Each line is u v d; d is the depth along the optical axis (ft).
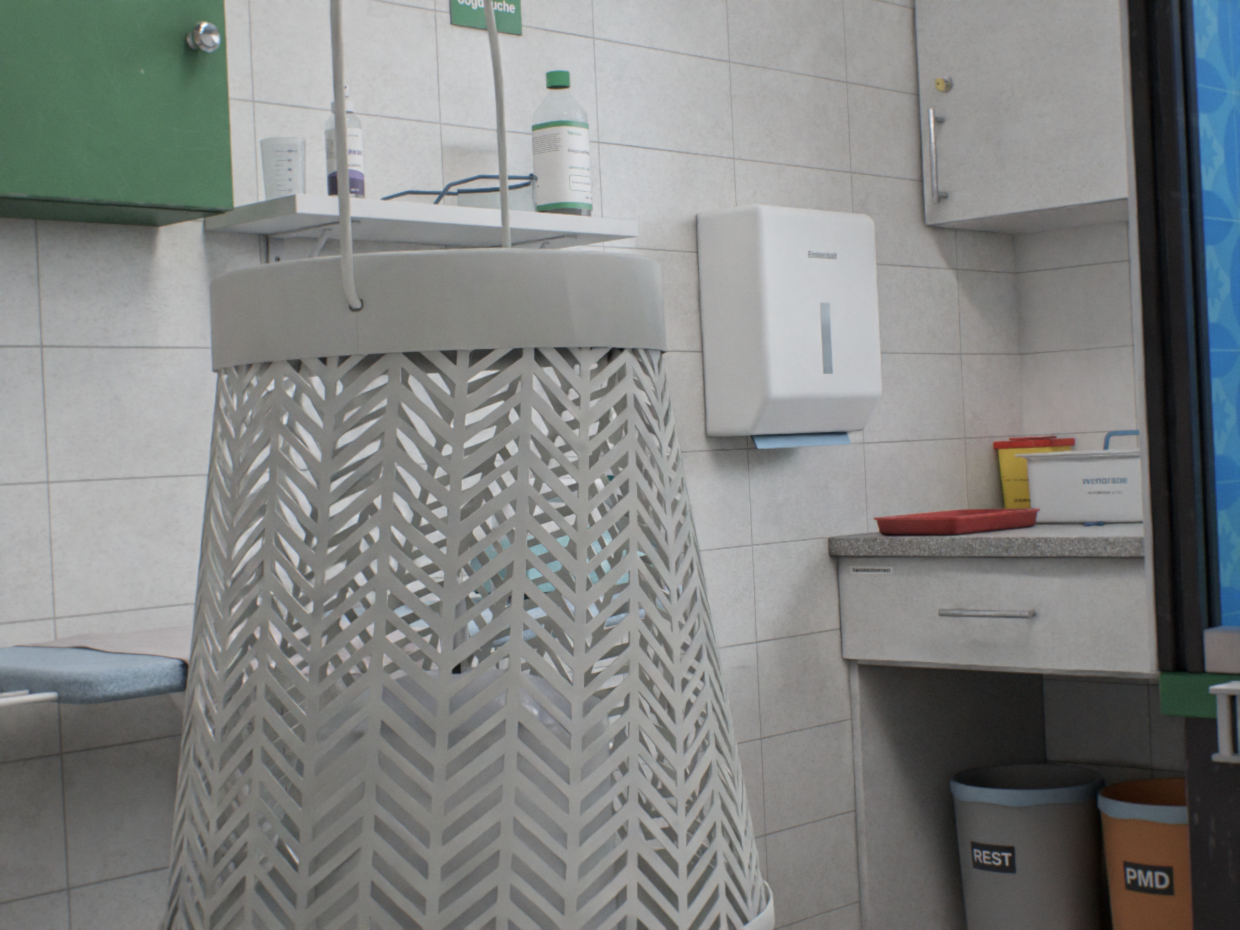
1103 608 9.230
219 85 6.980
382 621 1.348
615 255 1.441
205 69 6.938
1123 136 10.079
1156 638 3.921
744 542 9.790
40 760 6.931
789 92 10.168
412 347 1.367
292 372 1.397
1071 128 10.289
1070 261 11.439
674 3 9.532
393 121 8.211
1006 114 10.562
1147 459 3.919
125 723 7.187
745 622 9.777
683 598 1.457
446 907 1.319
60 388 7.036
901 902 10.554
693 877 1.400
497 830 1.436
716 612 9.618
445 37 8.438
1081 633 9.317
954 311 11.214
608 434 1.417
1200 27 4.134
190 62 6.893
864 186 10.619
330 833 1.337
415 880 1.321
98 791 7.096
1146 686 11.193
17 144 6.393
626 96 9.261
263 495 1.401
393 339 1.368
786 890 9.947
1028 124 10.469
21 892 6.860
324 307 1.381
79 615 7.063
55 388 7.021
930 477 10.987
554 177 8.393
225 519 1.588
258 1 7.724
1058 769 10.936
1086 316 11.379
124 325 7.237
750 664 9.795
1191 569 3.859
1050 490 10.583
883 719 10.485
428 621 1.345
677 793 1.403
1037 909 10.260
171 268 7.393
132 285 7.267
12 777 6.850
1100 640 9.247
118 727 7.165
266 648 1.381
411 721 1.447
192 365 7.449
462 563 1.352
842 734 10.326
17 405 6.909
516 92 8.737
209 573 1.562
